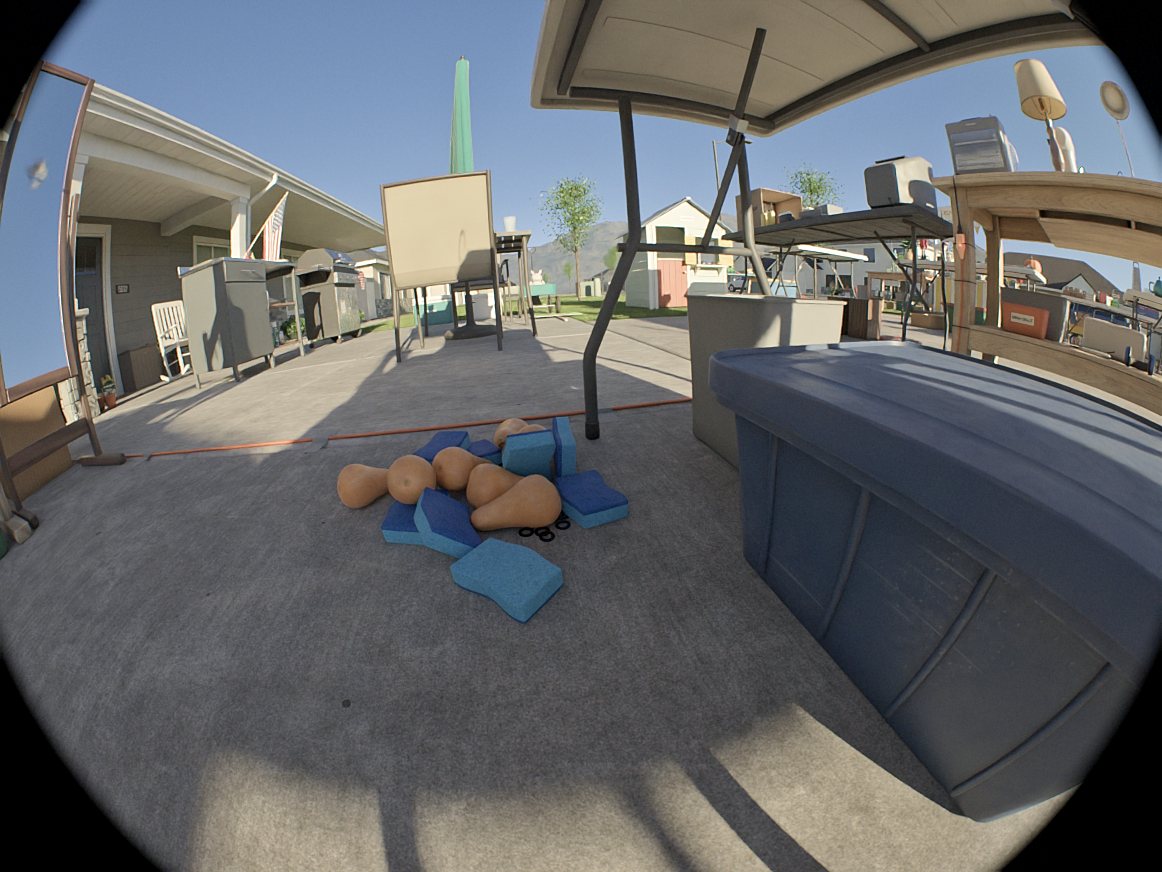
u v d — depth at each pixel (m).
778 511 0.274
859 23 0.224
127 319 2.487
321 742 0.141
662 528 0.427
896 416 0.164
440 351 2.088
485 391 1.115
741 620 0.273
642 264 4.680
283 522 0.423
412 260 1.664
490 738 0.179
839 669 0.192
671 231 5.384
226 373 2.417
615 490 0.474
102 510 0.296
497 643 0.271
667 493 0.504
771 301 0.427
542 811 0.124
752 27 0.320
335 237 8.726
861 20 0.215
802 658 0.215
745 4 0.270
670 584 0.333
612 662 0.249
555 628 0.289
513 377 1.279
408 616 0.293
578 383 1.143
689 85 0.533
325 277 3.301
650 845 0.095
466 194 1.571
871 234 1.790
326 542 0.393
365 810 0.099
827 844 0.058
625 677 0.233
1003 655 0.057
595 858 0.089
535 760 0.163
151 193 2.032
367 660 0.233
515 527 0.446
